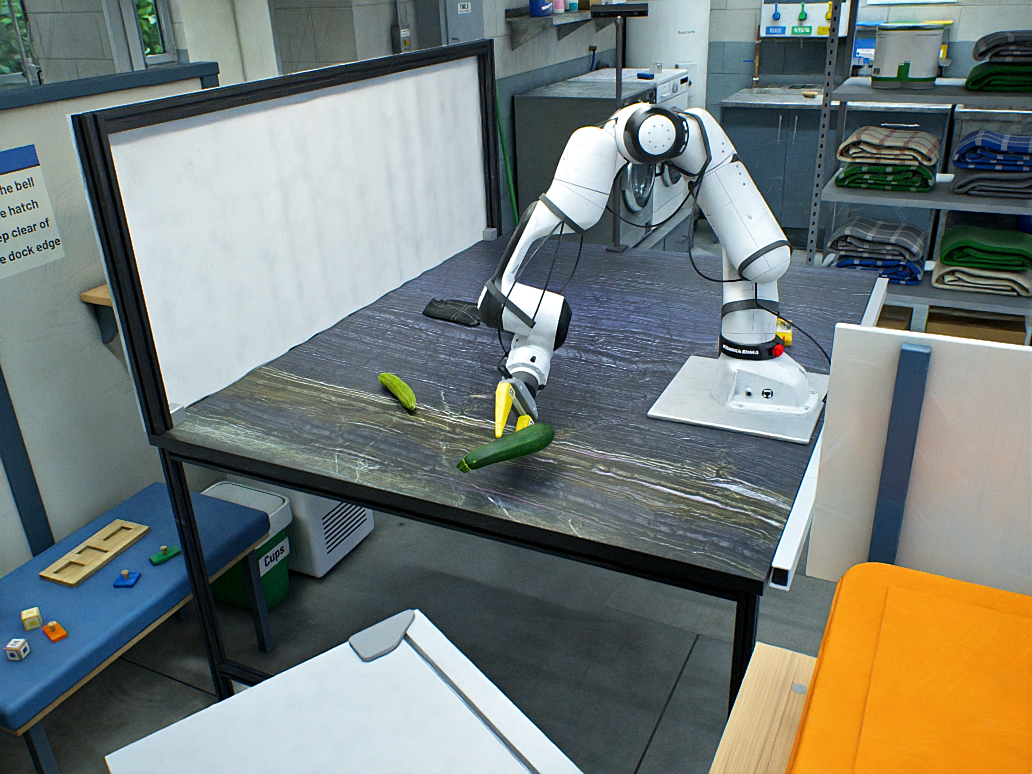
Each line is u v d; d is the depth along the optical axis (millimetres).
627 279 2711
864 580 1006
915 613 947
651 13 5555
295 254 2273
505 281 1740
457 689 1207
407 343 2316
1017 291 3490
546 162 4732
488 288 1742
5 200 2102
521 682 2389
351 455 1793
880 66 3413
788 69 5866
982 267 3505
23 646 1892
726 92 6096
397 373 2147
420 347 2288
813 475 1664
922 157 3463
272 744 1125
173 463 1945
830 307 2434
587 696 2335
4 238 2114
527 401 1725
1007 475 1034
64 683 1875
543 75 4986
